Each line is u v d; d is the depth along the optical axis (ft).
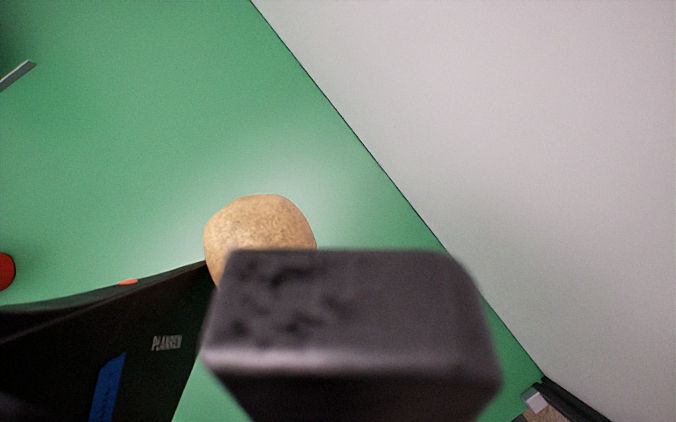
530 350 1.290
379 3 0.592
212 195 1.515
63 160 1.581
